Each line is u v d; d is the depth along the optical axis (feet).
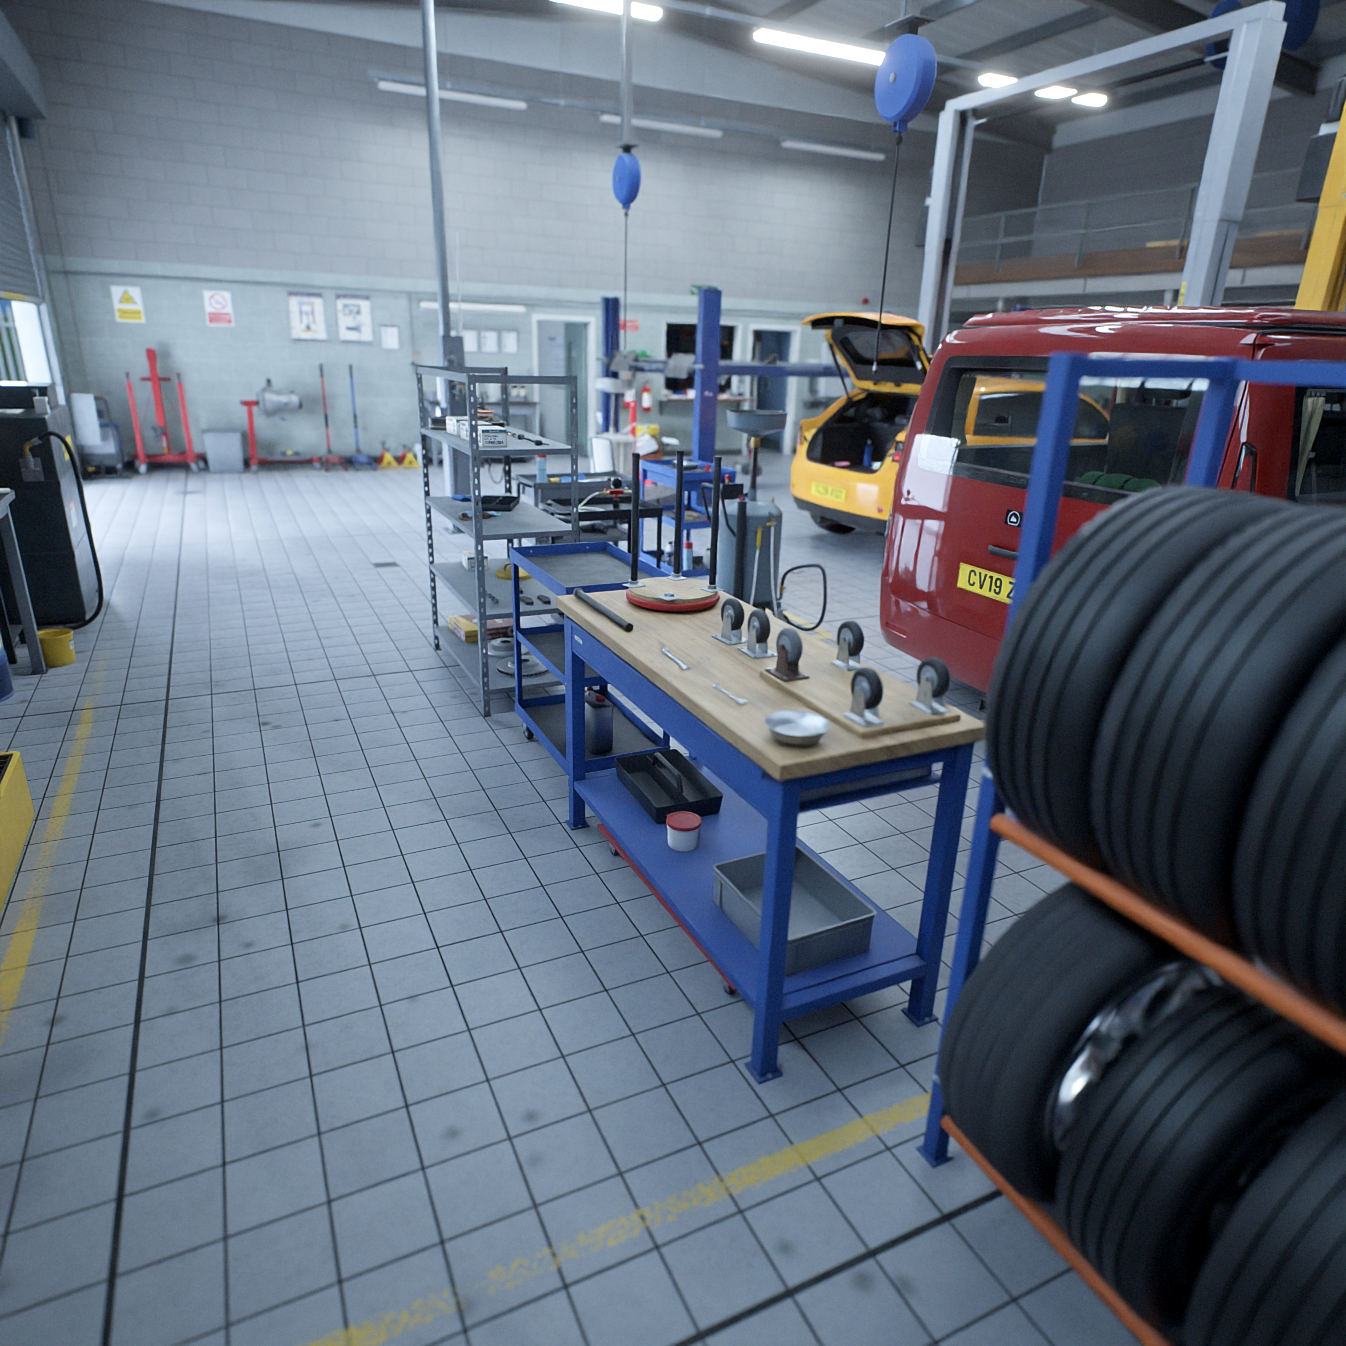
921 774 7.556
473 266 42.360
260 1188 6.527
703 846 9.849
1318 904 3.760
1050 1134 5.766
